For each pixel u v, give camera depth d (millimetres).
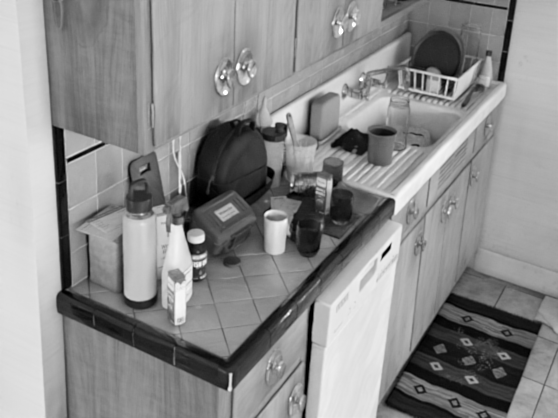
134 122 1848
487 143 4000
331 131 3275
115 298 2143
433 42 3905
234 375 1902
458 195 3680
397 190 2826
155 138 1871
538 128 4015
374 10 2942
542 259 4194
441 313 3981
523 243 4222
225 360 1926
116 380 2140
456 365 3627
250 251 2404
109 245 2123
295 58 2448
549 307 4093
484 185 4148
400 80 4023
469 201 3912
